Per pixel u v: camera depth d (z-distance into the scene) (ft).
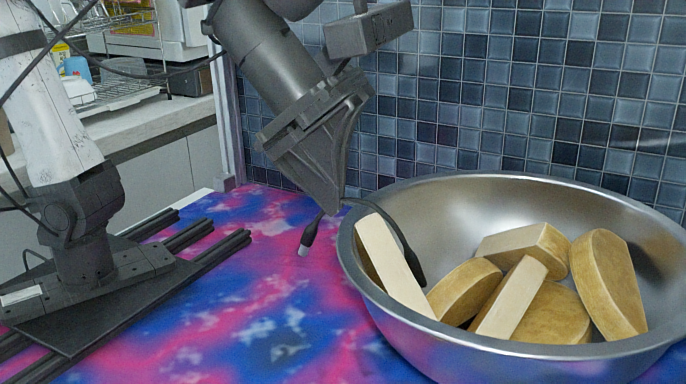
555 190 2.165
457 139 2.581
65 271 2.137
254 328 2.121
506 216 2.265
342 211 2.992
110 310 2.103
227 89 3.073
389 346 2.009
